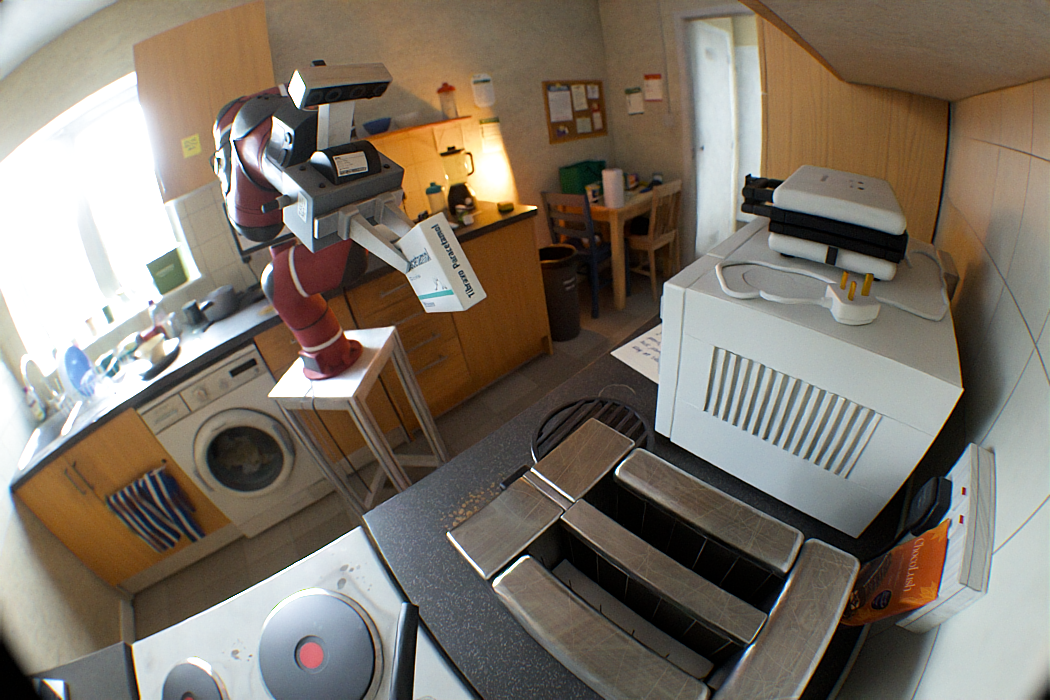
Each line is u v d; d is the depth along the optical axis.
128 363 0.962
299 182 0.257
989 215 0.259
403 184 1.869
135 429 0.805
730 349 0.366
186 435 0.966
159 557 0.869
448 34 1.712
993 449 0.152
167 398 0.899
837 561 0.170
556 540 0.267
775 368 0.330
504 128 2.181
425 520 0.448
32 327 0.639
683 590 0.189
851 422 0.279
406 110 1.745
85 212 0.826
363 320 1.425
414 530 0.434
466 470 0.520
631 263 3.294
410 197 1.940
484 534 0.247
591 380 0.662
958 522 0.129
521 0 1.893
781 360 0.321
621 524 0.315
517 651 0.290
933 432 0.204
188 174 0.937
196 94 0.843
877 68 0.364
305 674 0.242
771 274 0.382
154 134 0.777
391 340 1.144
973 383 0.243
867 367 0.249
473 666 0.275
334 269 0.803
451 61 1.793
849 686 0.152
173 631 0.231
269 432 1.185
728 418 0.401
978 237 0.302
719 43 2.378
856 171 0.735
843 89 0.657
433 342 1.689
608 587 0.258
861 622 0.164
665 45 2.114
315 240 0.284
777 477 0.372
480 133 2.087
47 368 0.718
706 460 0.460
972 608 0.076
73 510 0.538
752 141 3.461
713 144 2.694
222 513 1.114
